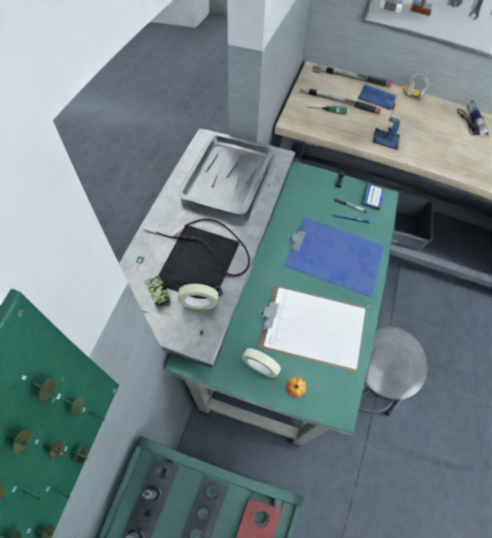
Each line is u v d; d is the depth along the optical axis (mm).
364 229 1436
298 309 1273
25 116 372
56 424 595
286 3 1269
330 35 1824
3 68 322
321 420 1105
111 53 473
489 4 1407
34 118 386
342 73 1906
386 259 1374
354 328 1242
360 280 1328
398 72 1860
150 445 1065
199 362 1120
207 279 1221
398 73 1865
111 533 951
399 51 1762
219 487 1014
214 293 1104
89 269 607
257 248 1283
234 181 1416
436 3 1489
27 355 475
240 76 1290
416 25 1606
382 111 1786
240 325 1248
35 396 516
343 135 1688
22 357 465
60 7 358
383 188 1539
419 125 1747
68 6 368
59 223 494
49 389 494
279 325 1245
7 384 446
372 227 1442
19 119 366
